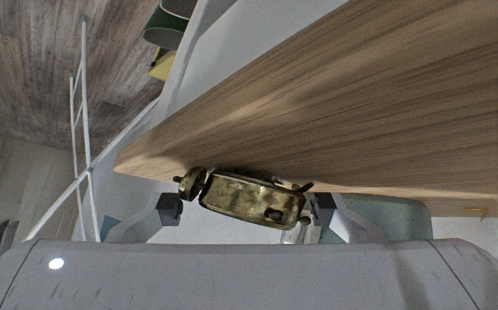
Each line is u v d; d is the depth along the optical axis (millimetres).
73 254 102
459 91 51
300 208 141
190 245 110
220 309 85
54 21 1019
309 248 109
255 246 110
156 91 1604
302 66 59
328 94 60
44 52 1264
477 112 58
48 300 84
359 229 127
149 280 94
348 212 138
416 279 94
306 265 101
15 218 3196
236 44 149
